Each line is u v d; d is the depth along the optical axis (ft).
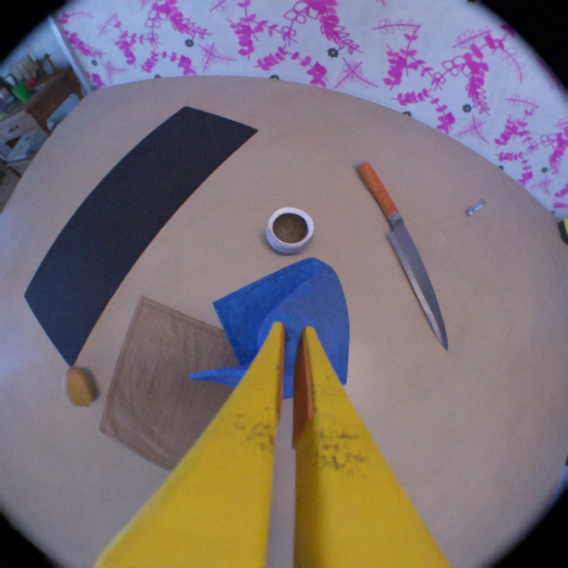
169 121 1.206
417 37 0.713
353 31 0.840
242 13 0.829
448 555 0.578
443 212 1.119
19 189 1.088
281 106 1.266
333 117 1.260
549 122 0.631
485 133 1.121
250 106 1.257
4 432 0.664
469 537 0.606
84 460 0.721
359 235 1.045
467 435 0.818
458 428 0.831
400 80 1.084
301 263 0.985
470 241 1.086
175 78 1.377
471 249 1.073
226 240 1.011
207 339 0.904
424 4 0.471
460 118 1.136
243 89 1.316
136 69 1.268
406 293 0.987
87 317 0.895
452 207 1.136
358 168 1.095
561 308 1.029
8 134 1.902
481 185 1.225
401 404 0.866
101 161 1.127
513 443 0.782
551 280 1.083
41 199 1.058
